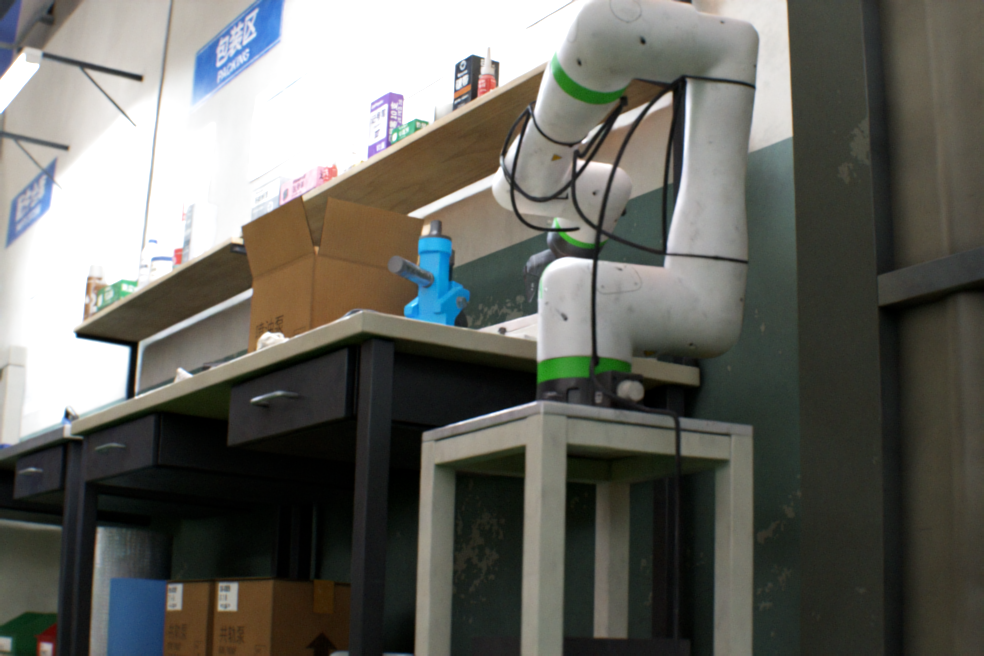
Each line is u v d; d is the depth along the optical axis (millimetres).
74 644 3280
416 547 3328
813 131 2564
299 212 2838
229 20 5049
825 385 2439
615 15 2082
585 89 2167
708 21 2146
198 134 5089
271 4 4722
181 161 5192
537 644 1760
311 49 4370
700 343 2124
